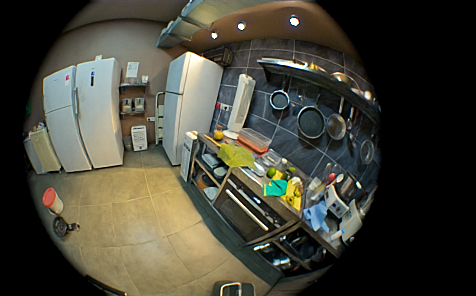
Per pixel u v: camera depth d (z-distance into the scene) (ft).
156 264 1.306
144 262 1.219
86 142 2.764
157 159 6.018
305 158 2.136
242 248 2.187
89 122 2.599
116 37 2.211
